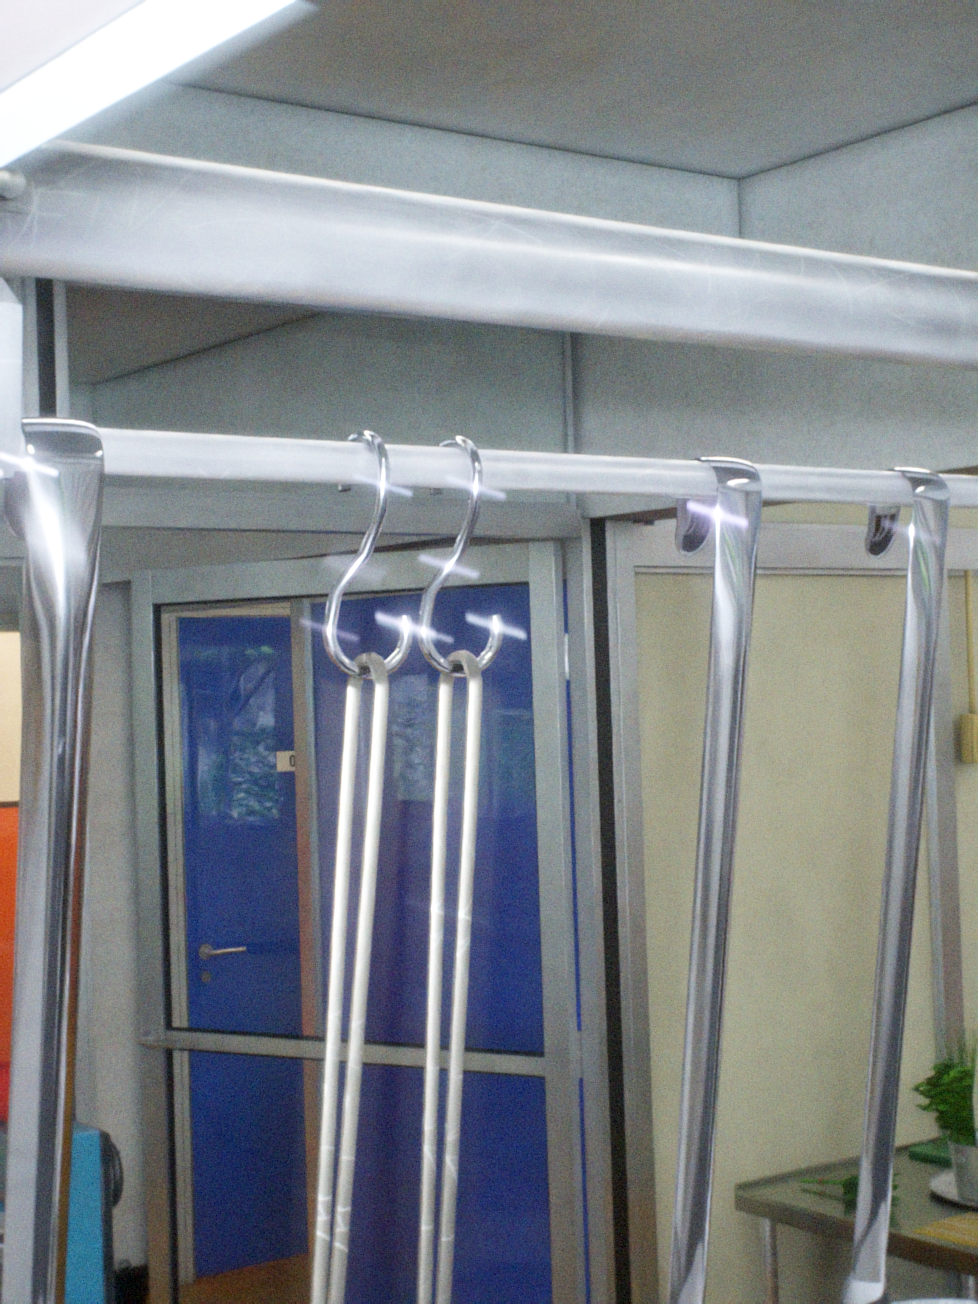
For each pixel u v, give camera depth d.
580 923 4.333
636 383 4.182
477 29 2.988
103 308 5.038
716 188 3.889
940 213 3.523
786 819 4.668
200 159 3.223
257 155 3.285
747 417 3.917
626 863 4.346
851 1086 4.763
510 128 3.522
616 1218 4.304
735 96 3.374
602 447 4.273
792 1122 4.645
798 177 3.799
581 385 4.327
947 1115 4.297
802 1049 4.673
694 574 4.524
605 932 4.313
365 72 3.178
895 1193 4.386
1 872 7.817
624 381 4.212
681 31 3.028
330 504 3.937
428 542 4.882
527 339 4.478
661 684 4.454
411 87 3.264
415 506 4.056
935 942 4.940
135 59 0.204
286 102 3.326
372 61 3.124
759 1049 4.592
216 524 3.786
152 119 3.175
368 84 3.241
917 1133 4.891
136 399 6.023
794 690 4.697
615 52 3.118
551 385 4.411
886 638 4.888
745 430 3.922
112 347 5.603
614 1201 4.302
